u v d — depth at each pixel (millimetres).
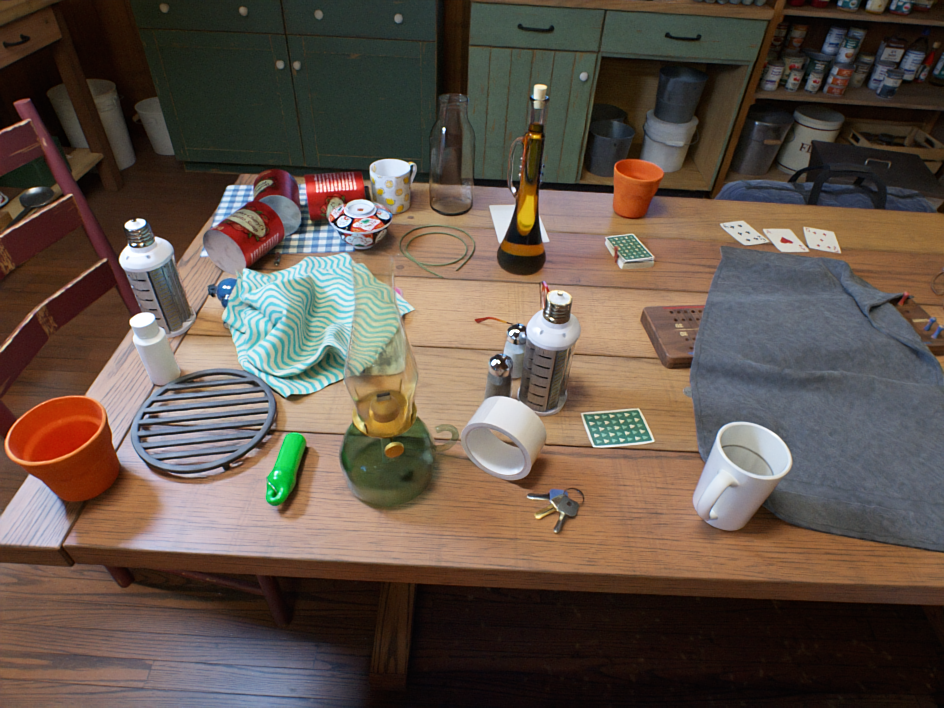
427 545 669
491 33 2407
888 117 3087
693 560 668
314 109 2683
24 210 2230
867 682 1292
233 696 1222
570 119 2631
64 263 2338
